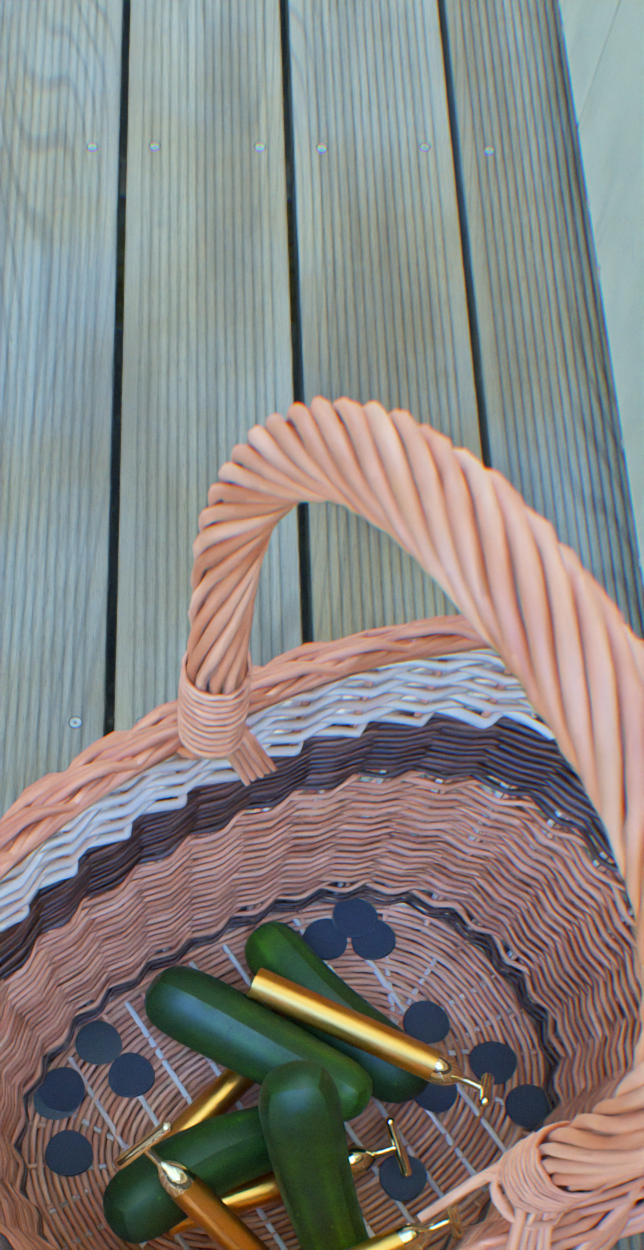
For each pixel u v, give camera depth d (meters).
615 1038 0.619
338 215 0.945
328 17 1.018
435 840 0.663
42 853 0.482
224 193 0.953
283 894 0.723
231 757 0.451
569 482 0.865
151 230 0.939
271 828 0.626
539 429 0.880
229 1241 0.617
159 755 0.461
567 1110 0.656
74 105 0.981
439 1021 0.711
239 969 0.723
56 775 0.477
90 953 0.634
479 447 0.874
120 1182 0.625
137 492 0.858
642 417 0.715
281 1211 0.678
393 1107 0.698
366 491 0.238
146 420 0.879
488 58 1.005
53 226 0.938
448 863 0.678
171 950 0.704
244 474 0.287
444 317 0.913
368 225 0.942
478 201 0.953
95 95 0.985
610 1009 0.627
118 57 1.000
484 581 0.218
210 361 0.898
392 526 0.233
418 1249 0.614
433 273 0.927
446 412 0.884
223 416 0.881
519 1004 0.721
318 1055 0.636
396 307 0.915
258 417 0.881
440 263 0.930
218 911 0.688
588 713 0.214
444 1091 0.698
